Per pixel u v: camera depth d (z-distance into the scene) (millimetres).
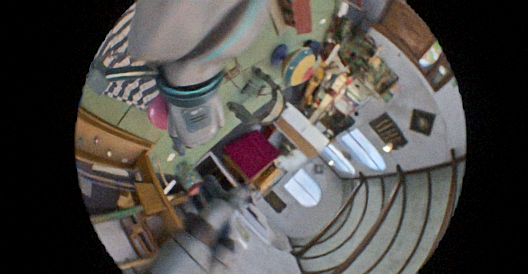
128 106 147
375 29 1528
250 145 2151
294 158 8785
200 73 69
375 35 1658
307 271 3424
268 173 2048
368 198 5378
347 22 330
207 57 54
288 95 2458
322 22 363
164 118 248
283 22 264
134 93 125
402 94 2075
